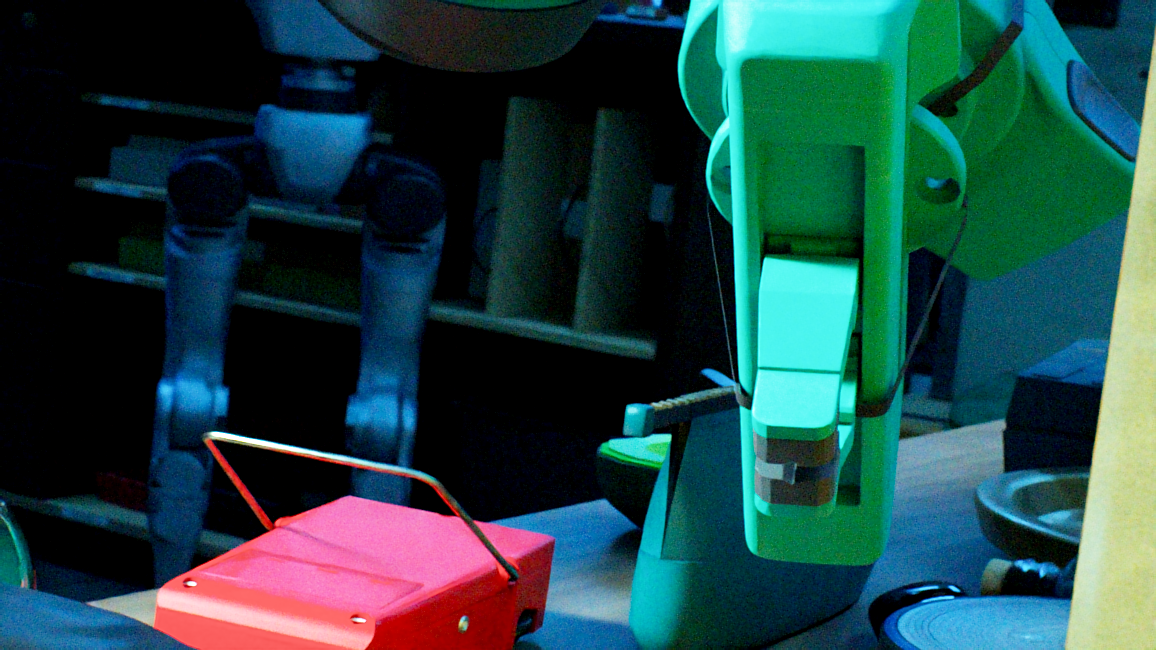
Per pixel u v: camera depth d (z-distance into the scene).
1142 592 0.360
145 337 3.794
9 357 3.703
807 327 0.590
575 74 3.552
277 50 3.080
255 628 0.715
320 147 3.100
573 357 3.674
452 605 0.749
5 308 3.700
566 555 0.944
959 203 0.659
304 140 3.098
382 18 0.759
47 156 3.631
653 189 3.265
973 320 3.373
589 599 0.882
